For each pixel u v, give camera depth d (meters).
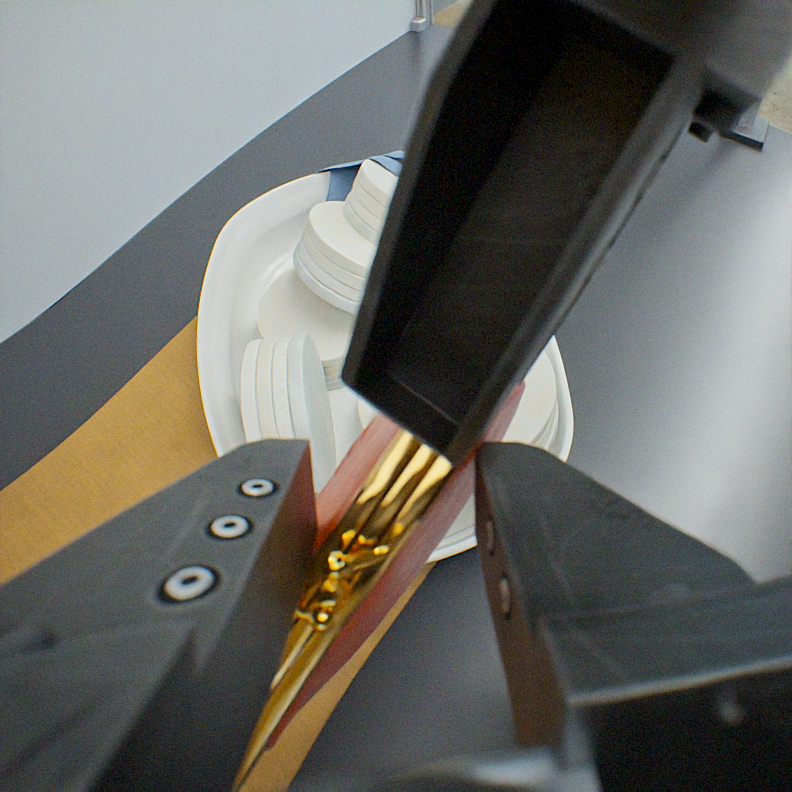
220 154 0.611
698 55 0.051
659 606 0.055
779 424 0.410
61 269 0.456
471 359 0.096
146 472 0.352
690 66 0.051
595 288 0.507
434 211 0.078
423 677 0.279
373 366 0.095
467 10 0.057
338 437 0.378
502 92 0.074
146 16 0.450
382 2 0.773
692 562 0.073
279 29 0.619
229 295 0.418
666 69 0.064
